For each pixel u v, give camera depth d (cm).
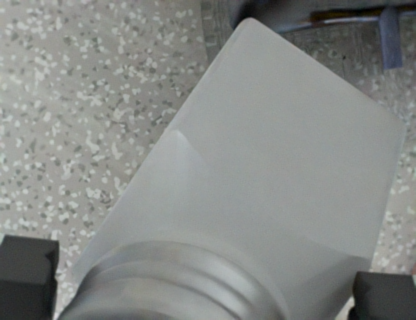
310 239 18.5
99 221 47.4
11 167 46.5
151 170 18.8
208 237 17.9
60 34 46.3
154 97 47.3
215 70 21.0
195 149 18.6
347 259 18.8
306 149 20.6
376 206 20.4
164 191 18.4
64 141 46.8
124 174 47.4
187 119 19.2
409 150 49.7
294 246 18.3
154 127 47.4
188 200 18.2
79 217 47.2
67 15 46.3
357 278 18.6
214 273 17.0
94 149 47.1
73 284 47.4
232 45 22.1
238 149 19.3
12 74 46.1
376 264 49.9
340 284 18.8
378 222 20.1
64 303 47.5
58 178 46.9
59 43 46.4
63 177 46.9
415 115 49.6
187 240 17.5
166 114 47.5
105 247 19.0
